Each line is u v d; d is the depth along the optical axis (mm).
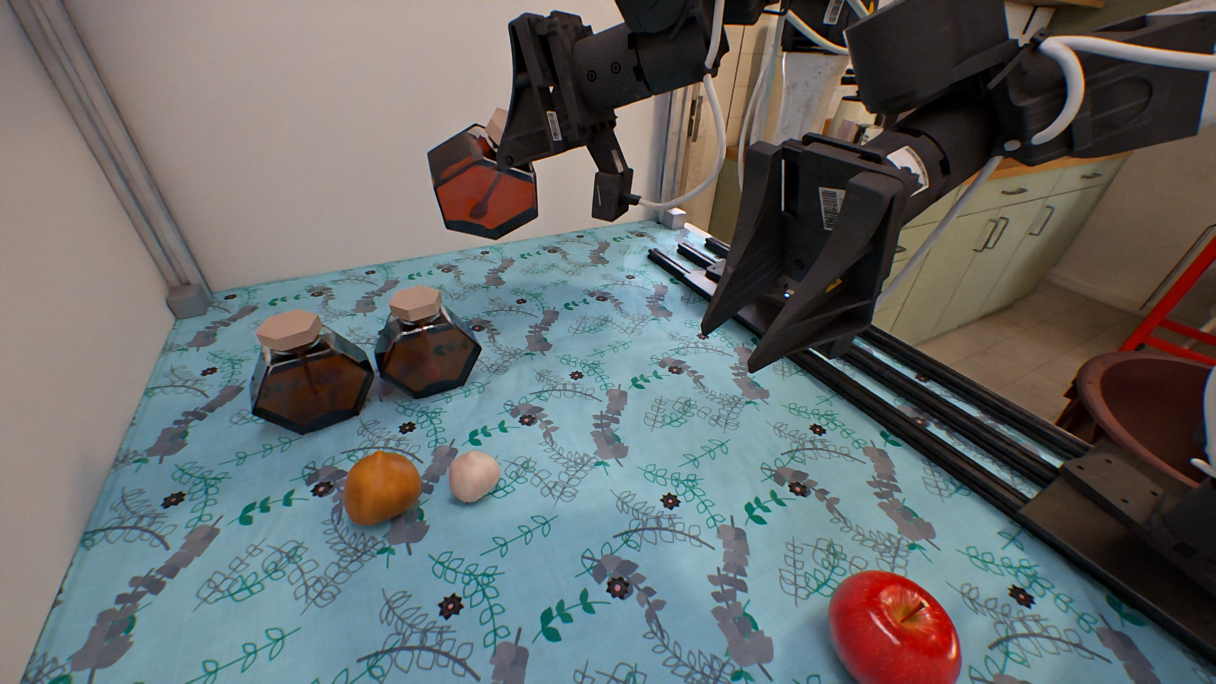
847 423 531
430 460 465
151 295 609
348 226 778
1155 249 2435
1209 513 348
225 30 583
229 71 606
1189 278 1819
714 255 920
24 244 405
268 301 713
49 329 409
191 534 389
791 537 407
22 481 340
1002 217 1785
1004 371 2063
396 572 369
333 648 322
